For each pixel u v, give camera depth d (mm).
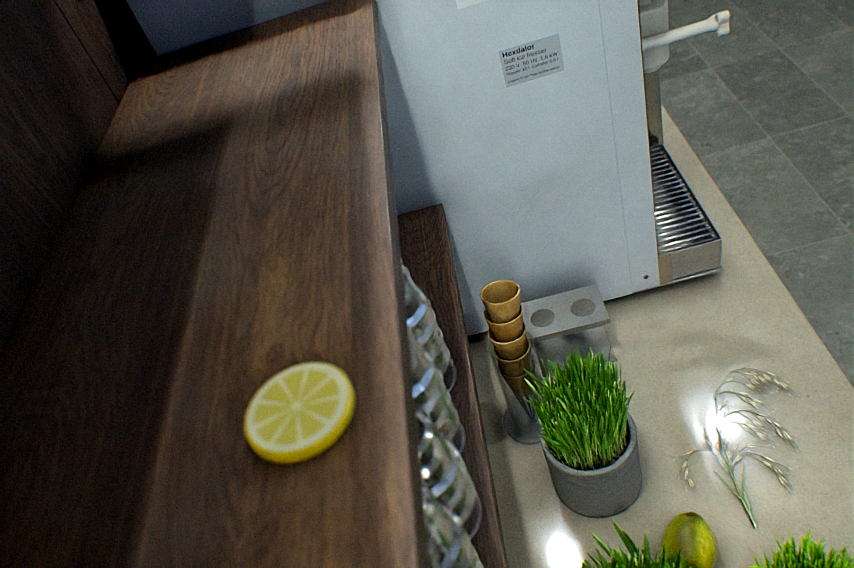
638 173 1019
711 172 2758
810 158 2662
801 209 2495
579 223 1070
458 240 1072
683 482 950
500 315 929
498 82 907
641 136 978
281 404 383
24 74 615
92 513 376
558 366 872
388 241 471
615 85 924
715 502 920
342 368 401
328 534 329
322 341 421
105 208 610
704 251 1134
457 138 956
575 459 872
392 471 344
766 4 3510
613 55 896
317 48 726
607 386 837
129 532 361
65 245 584
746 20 3457
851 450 919
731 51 3305
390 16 840
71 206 632
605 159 998
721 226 1260
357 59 682
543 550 938
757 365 1044
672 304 1167
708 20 965
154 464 389
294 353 420
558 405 844
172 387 428
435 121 937
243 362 427
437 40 864
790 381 1011
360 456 355
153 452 395
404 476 340
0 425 447
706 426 998
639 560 695
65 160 641
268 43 772
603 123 960
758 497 909
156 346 460
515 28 863
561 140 972
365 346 408
